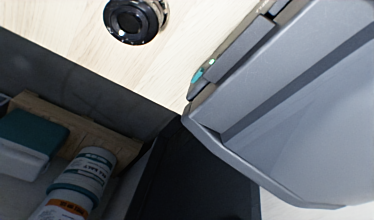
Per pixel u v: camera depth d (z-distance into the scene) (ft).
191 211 2.951
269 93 0.744
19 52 4.899
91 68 1.284
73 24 1.134
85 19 1.108
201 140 0.902
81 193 4.972
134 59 1.207
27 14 1.138
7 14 1.156
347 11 0.568
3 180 5.484
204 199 2.860
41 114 5.338
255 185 1.871
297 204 0.904
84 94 5.385
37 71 5.154
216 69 0.782
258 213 1.680
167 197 3.823
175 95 1.317
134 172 5.693
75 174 5.095
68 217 4.493
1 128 4.828
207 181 3.048
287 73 0.691
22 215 5.235
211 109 0.821
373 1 0.555
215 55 1.007
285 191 0.877
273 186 0.883
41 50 4.784
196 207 2.907
